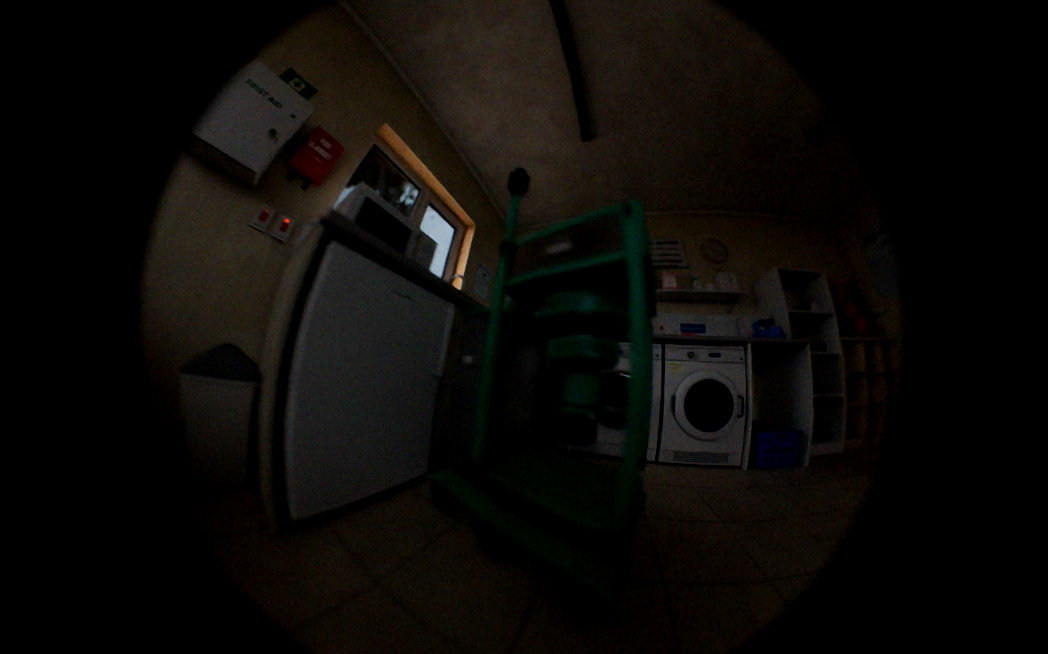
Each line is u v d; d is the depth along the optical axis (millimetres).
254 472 368
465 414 657
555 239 539
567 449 1309
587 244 466
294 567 183
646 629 178
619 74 801
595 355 530
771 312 1176
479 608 251
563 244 516
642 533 499
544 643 179
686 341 1204
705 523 479
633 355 335
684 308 1686
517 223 2596
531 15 522
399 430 638
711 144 1045
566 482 540
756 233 1457
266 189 457
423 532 454
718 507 550
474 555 407
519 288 641
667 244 1856
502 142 1480
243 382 341
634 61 689
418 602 234
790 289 1223
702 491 699
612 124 1178
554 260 524
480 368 659
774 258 1340
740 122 767
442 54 747
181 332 243
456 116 1236
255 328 511
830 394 727
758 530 348
